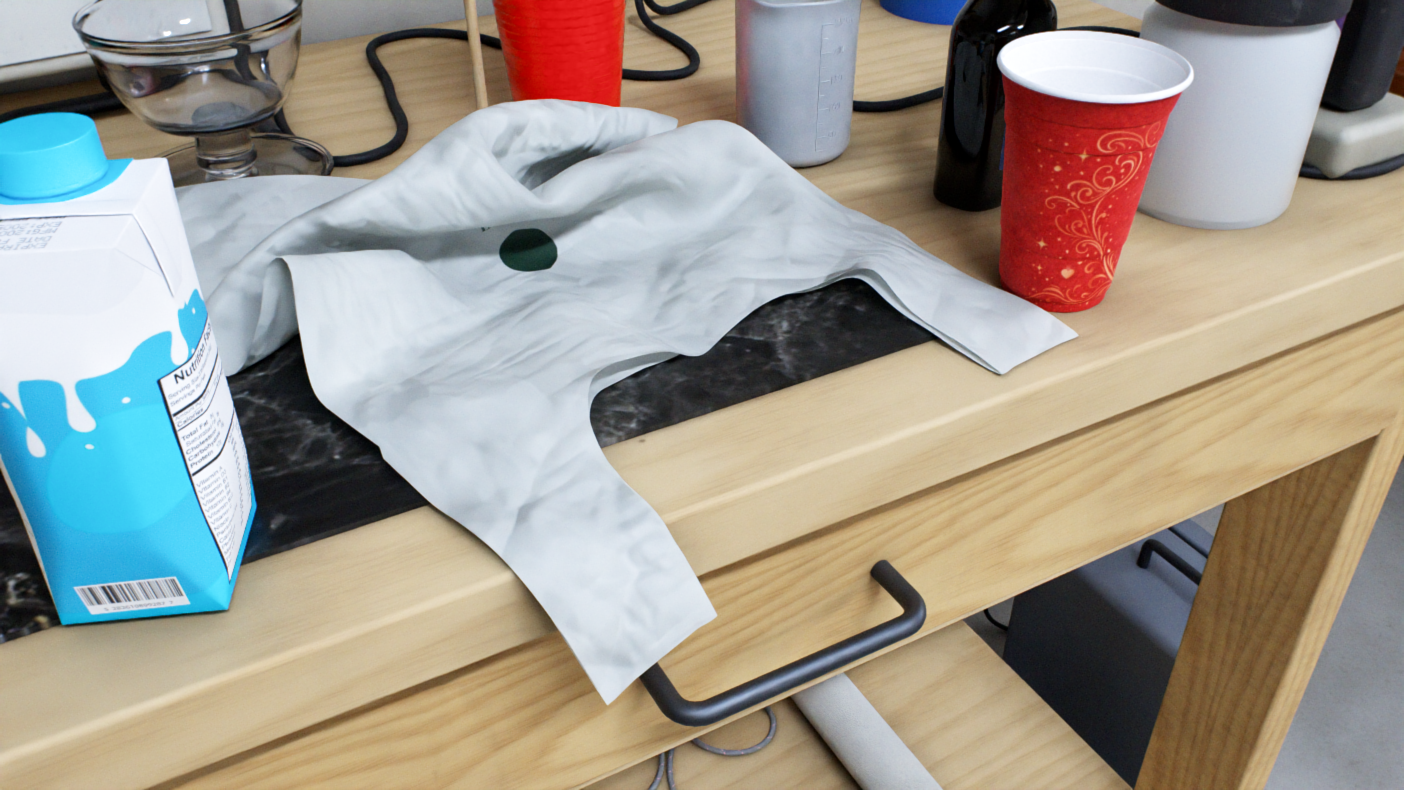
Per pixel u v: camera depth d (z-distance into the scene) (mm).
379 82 799
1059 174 501
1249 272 576
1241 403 627
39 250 310
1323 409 675
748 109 667
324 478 446
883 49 845
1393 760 1428
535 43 670
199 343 360
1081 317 543
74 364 324
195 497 368
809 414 482
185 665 375
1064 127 487
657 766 1166
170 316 341
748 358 511
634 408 482
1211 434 628
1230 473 660
